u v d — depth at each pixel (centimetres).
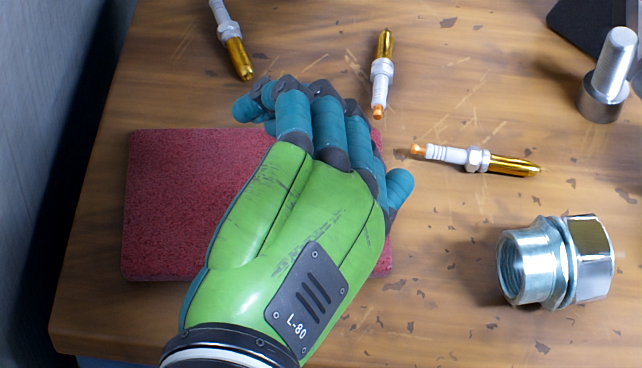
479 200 64.4
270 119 51.6
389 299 59.3
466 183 64.9
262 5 70.4
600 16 70.1
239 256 41.6
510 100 69.5
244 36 68.5
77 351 55.5
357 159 48.0
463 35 72.1
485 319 59.7
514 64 71.4
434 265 61.1
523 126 68.4
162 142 61.3
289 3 71.0
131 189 59.0
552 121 69.1
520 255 57.1
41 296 67.5
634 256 64.1
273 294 41.9
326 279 44.1
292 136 44.2
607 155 68.3
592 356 59.6
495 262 60.3
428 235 62.2
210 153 61.5
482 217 63.7
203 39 67.7
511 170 65.1
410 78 69.0
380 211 47.5
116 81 64.4
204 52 67.1
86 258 56.8
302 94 46.7
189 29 68.0
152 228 57.8
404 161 65.0
